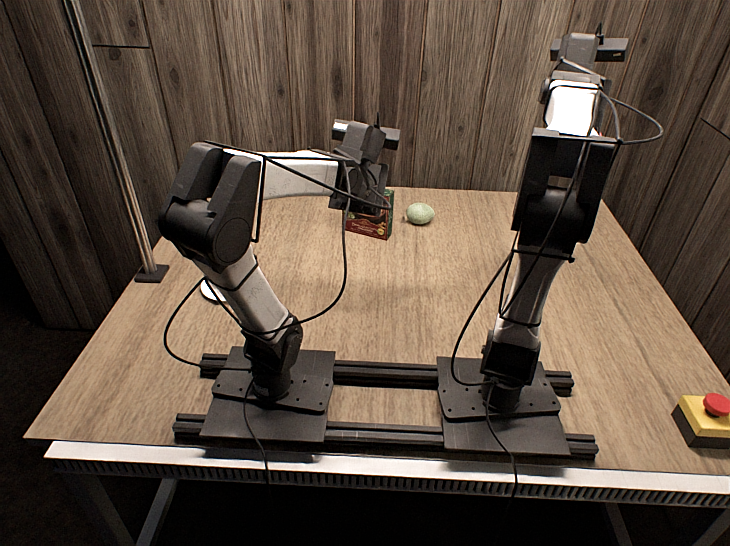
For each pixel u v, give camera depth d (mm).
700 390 923
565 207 577
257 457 791
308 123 1502
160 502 1279
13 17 1352
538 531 1477
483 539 1454
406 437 790
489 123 1479
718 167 1349
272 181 619
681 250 1505
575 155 589
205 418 801
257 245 1263
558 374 905
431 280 1167
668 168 1545
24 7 1336
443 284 1156
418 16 1314
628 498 786
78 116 1516
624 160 1537
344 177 740
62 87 1464
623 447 821
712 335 1341
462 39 1343
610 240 1329
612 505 1308
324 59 1389
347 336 1010
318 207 1426
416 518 1497
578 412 875
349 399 884
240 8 1318
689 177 1475
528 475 779
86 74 869
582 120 604
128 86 1456
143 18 1343
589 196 565
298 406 812
